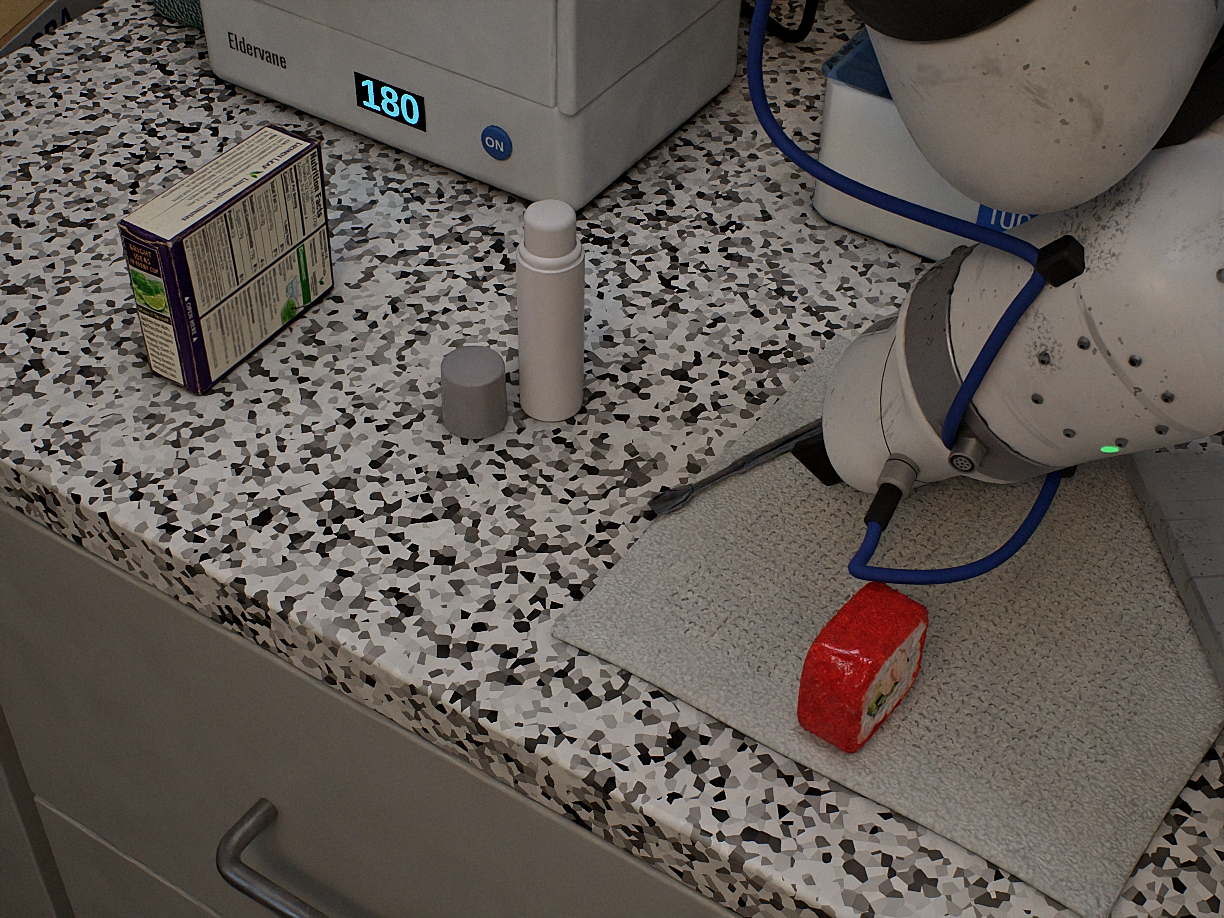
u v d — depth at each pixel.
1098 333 0.479
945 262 0.548
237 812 0.737
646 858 0.549
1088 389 0.491
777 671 0.571
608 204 0.775
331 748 0.652
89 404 0.667
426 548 0.613
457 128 0.766
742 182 0.790
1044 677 0.571
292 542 0.614
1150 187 0.484
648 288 0.729
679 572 0.604
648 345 0.701
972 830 0.525
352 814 0.675
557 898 0.619
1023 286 0.499
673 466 0.647
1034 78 0.422
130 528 0.620
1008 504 0.633
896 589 0.546
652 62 0.765
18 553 0.710
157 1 0.886
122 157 0.796
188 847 0.792
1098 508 0.632
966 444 0.531
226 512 0.625
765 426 0.661
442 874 0.661
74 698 0.766
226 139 0.809
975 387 0.512
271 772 0.694
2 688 0.808
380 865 0.687
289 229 0.680
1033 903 0.510
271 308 0.689
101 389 0.674
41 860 0.935
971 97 0.431
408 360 0.691
